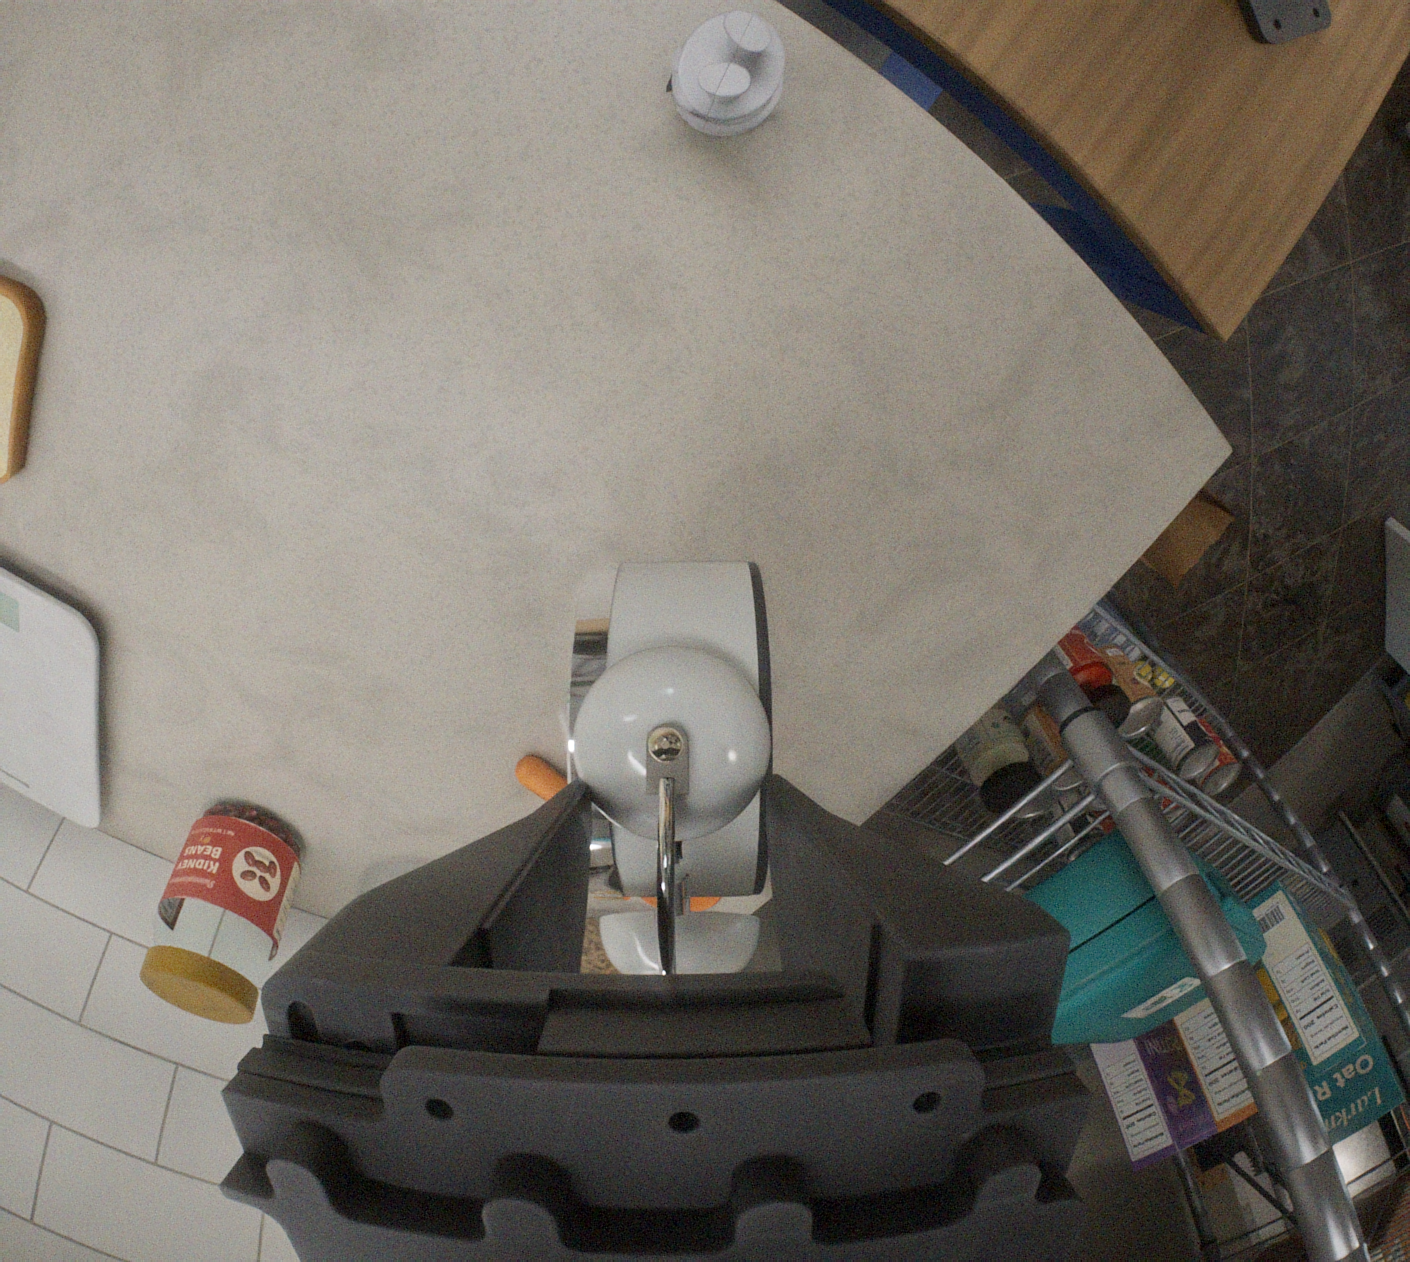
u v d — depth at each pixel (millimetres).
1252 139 213
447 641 313
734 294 230
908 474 282
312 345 222
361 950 62
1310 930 447
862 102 188
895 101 188
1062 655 708
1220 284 264
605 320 232
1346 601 1643
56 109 134
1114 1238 581
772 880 131
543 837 102
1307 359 1137
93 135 148
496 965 73
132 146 157
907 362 250
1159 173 231
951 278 230
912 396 260
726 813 133
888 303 235
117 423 223
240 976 302
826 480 281
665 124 190
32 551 250
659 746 120
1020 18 191
